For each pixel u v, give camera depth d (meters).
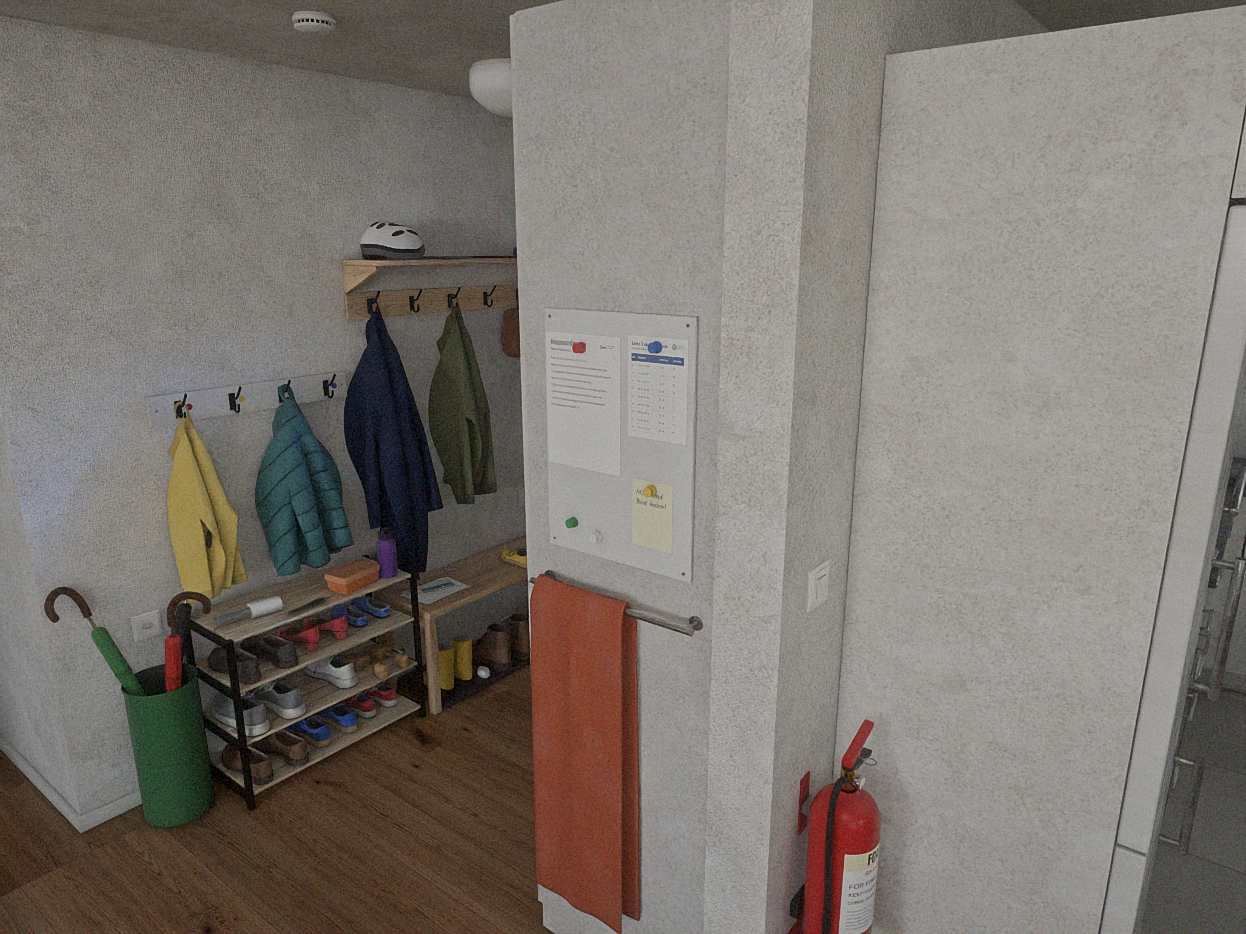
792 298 1.426
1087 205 1.389
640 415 1.729
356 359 3.232
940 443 1.621
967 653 1.673
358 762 3.062
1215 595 3.464
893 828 1.860
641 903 2.055
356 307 3.175
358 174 3.113
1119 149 1.346
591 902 2.061
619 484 1.803
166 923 2.335
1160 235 1.336
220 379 2.827
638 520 1.790
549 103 1.725
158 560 2.761
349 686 3.080
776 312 1.450
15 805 2.827
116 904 2.402
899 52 1.588
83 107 2.392
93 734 2.687
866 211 1.584
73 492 2.529
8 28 2.229
